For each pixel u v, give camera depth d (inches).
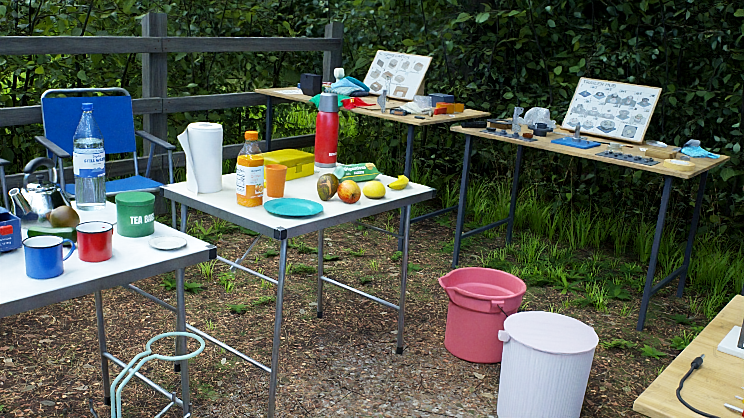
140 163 164.63
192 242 76.23
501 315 110.59
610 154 128.95
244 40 179.40
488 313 109.97
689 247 143.01
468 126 145.43
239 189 89.68
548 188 177.63
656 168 120.69
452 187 200.75
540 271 151.36
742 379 50.40
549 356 89.99
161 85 165.73
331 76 209.08
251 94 185.37
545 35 199.17
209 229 161.69
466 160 146.33
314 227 86.88
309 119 308.83
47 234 71.62
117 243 74.26
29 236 72.18
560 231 174.45
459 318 112.34
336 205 93.67
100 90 141.26
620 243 178.28
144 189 132.91
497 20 190.14
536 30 185.52
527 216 192.68
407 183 104.86
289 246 154.23
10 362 102.40
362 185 104.61
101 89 141.35
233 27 230.03
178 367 103.57
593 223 180.54
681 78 196.52
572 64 191.29
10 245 68.83
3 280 63.18
